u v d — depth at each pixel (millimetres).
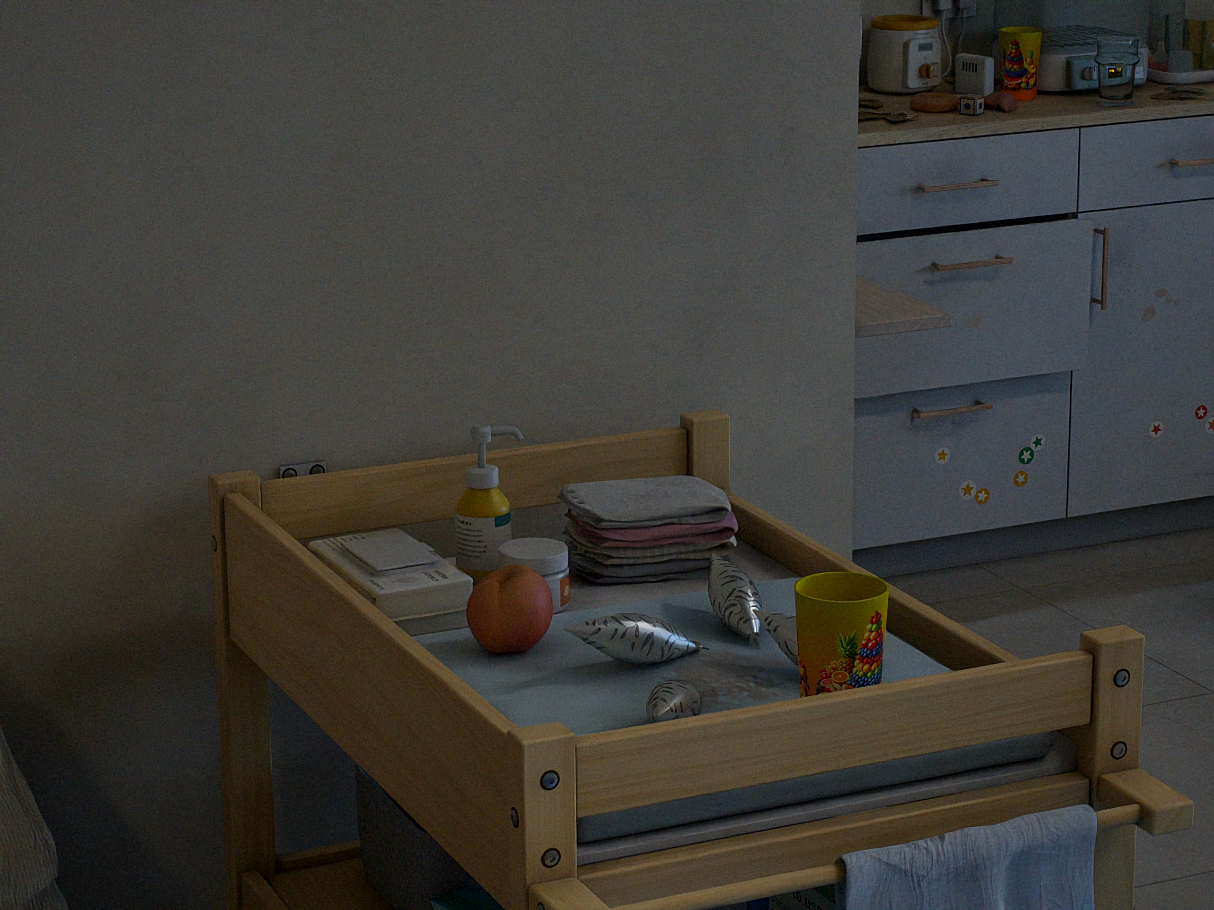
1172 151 5612
